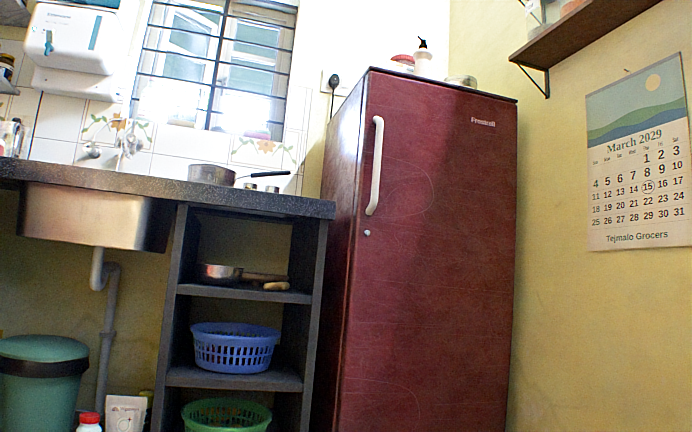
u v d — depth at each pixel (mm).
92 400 1444
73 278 1485
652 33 916
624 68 999
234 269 1167
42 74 1465
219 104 1882
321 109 1814
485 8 1717
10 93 1487
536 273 1248
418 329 1148
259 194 1107
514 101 1337
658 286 847
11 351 986
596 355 984
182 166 1635
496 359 1196
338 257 1285
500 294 1227
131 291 1531
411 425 1107
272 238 1688
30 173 972
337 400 1102
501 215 1263
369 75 1217
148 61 1813
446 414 1136
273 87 1956
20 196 1053
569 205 1150
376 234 1154
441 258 1194
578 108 1153
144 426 1240
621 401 887
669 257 830
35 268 1454
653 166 890
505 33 1555
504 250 1249
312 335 1125
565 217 1160
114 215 1097
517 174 1400
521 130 1405
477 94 1316
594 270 1033
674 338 788
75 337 1459
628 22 991
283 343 1548
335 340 1198
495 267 1234
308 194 1749
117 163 1473
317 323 1132
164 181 1052
